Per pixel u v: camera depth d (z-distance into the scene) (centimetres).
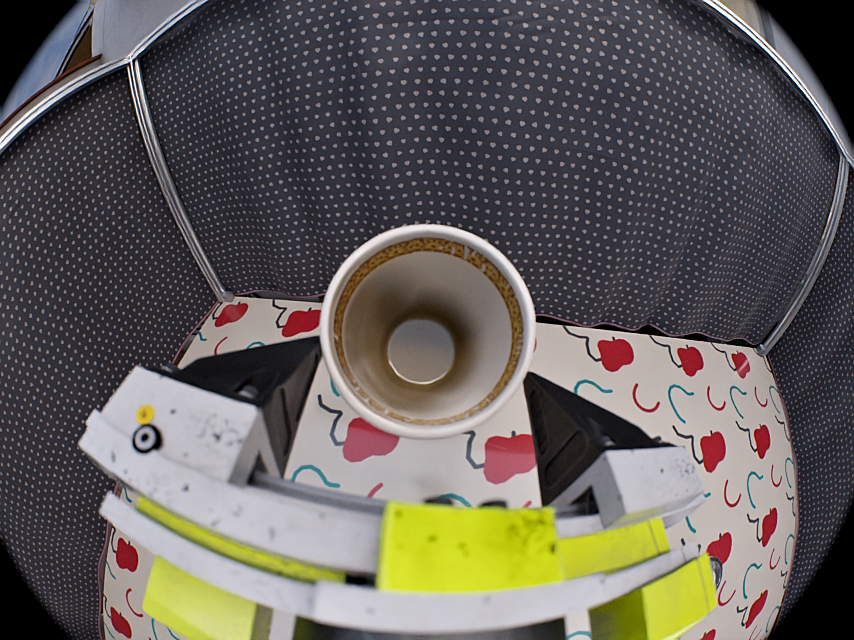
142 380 5.6
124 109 22.2
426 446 36.2
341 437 37.5
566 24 16.9
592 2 13.6
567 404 10.2
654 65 16.2
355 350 15.5
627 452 6.9
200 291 51.8
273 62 24.6
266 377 8.3
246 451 5.5
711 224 27.8
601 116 24.0
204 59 22.5
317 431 38.1
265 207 41.2
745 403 31.5
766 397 30.4
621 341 44.1
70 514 15.4
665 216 29.9
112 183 26.4
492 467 33.7
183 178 37.5
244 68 24.6
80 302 24.7
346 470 34.5
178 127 30.5
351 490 32.8
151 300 40.7
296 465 34.9
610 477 6.4
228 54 22.4
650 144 23.5
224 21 18.2
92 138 18.7
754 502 19.5
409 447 36.3
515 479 32.4
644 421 34.5
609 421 9.2
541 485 9.6
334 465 35.0
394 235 12.3
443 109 28.4
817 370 17.6
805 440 17.0
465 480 33.0
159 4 31.9
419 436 10.9
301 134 32.0
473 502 31.1
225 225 45.9
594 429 8.9
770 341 34.1
